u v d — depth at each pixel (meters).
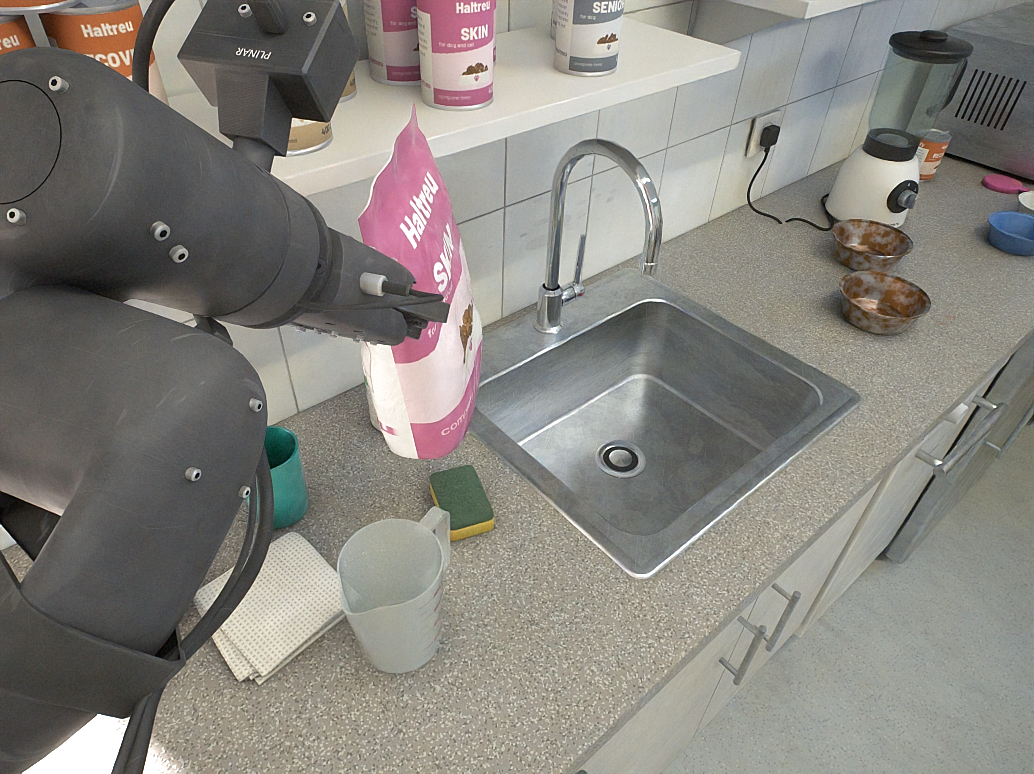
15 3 0.515
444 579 0.838
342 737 0.698
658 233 0.945
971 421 1.606
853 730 1.623
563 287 1.205
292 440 0.866
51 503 0.220
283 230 0.310
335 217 0.921
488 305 1.217
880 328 1.233
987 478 2.238
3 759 0.200
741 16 1.112
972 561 1.993
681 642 0.787
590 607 0.816
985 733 1.630
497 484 0.954
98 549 0.198
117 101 0.223
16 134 0.219
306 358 1.012
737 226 1.541
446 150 0.675
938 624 1.838
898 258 1.379
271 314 0.338
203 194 0.256
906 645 1.790
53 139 0.217
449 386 0.591
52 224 0.218
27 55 0.224
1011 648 1.794
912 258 1.458
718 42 1.160
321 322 0.374
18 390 0.211
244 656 0.747
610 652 0.775
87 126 0.217
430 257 0.544
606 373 1.340
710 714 1.428
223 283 0.289
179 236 0.251
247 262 0.292
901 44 1.336
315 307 0.344
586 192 1.233
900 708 1.666
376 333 0.402
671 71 0.835
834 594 1.667
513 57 0.854
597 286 1.333
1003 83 1.706
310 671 0.748
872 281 1.315
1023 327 1.279
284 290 0.327
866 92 1.744
